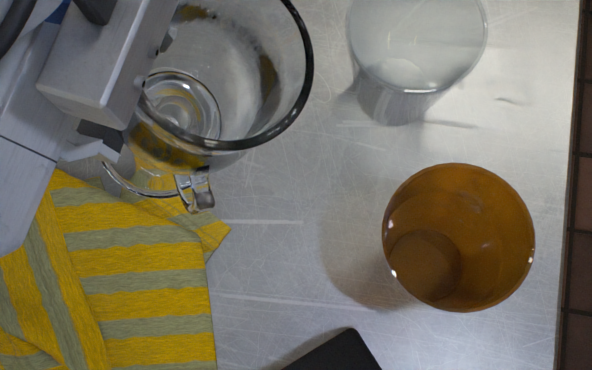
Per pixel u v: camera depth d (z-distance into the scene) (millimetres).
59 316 540
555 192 577
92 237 554
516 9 615
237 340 550
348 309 555
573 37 609
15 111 301
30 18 225
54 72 245
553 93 597
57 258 552
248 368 545
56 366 538
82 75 244
